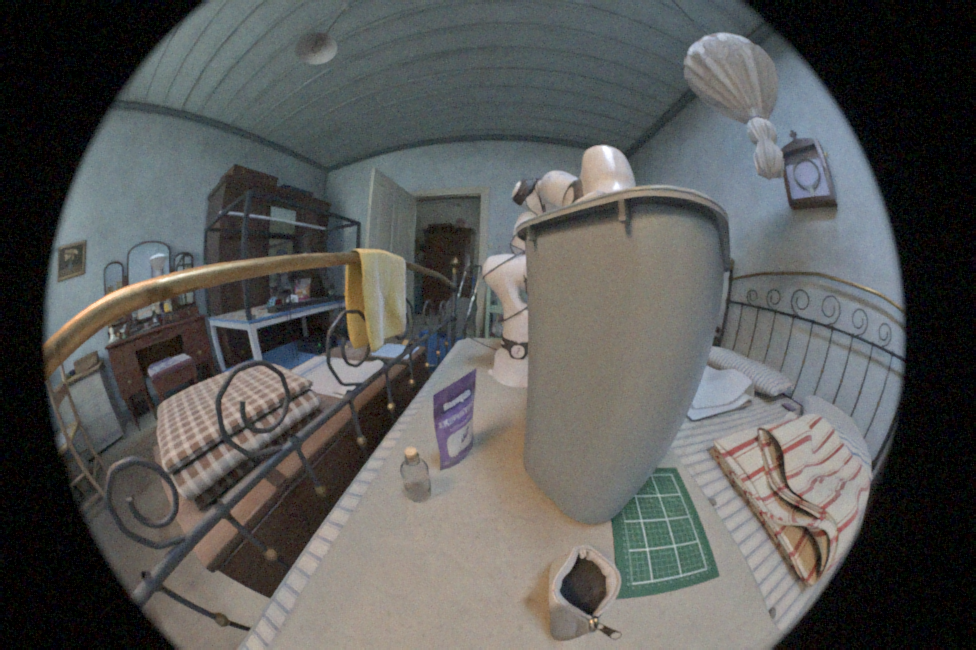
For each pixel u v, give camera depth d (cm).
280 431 28.5
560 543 18.0
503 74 95.6
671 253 10.0
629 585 9.4
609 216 13.0
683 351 11.1
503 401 53.9
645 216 10.5
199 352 87.4
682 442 31.2
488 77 100.8
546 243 20.2
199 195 65.5
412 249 269.5
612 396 15.5
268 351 155.3
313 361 71.3
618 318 14.4
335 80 74.6
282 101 68.8
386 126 167.0
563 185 43.7
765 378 34.6
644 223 10.7
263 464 14.3
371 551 15.7
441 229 429.7
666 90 52.2
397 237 221.9
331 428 39.3
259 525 14.3
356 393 34.3
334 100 100.1
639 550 13.4
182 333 70.1
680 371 11.6
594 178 23.5
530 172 214.5
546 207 61.8
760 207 36.9
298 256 19.5
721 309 89.4
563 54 60.3
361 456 47.9
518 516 22.9
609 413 15.8
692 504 16.3
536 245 21.7
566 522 21.0
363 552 15.3
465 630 7.9
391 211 198.6
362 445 35.4
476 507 24.6
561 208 16.1
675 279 10.3
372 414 54.9
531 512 23.4
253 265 13.4
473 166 221.7
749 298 62.5
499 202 231.9
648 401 13.1
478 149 213.4
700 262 9.1
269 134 104.2
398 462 31.8
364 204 252.7
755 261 53.1
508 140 204.2
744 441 18.3
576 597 9.3
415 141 209.2
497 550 17.9
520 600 11.2
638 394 13.6
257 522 14.2
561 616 6.6
